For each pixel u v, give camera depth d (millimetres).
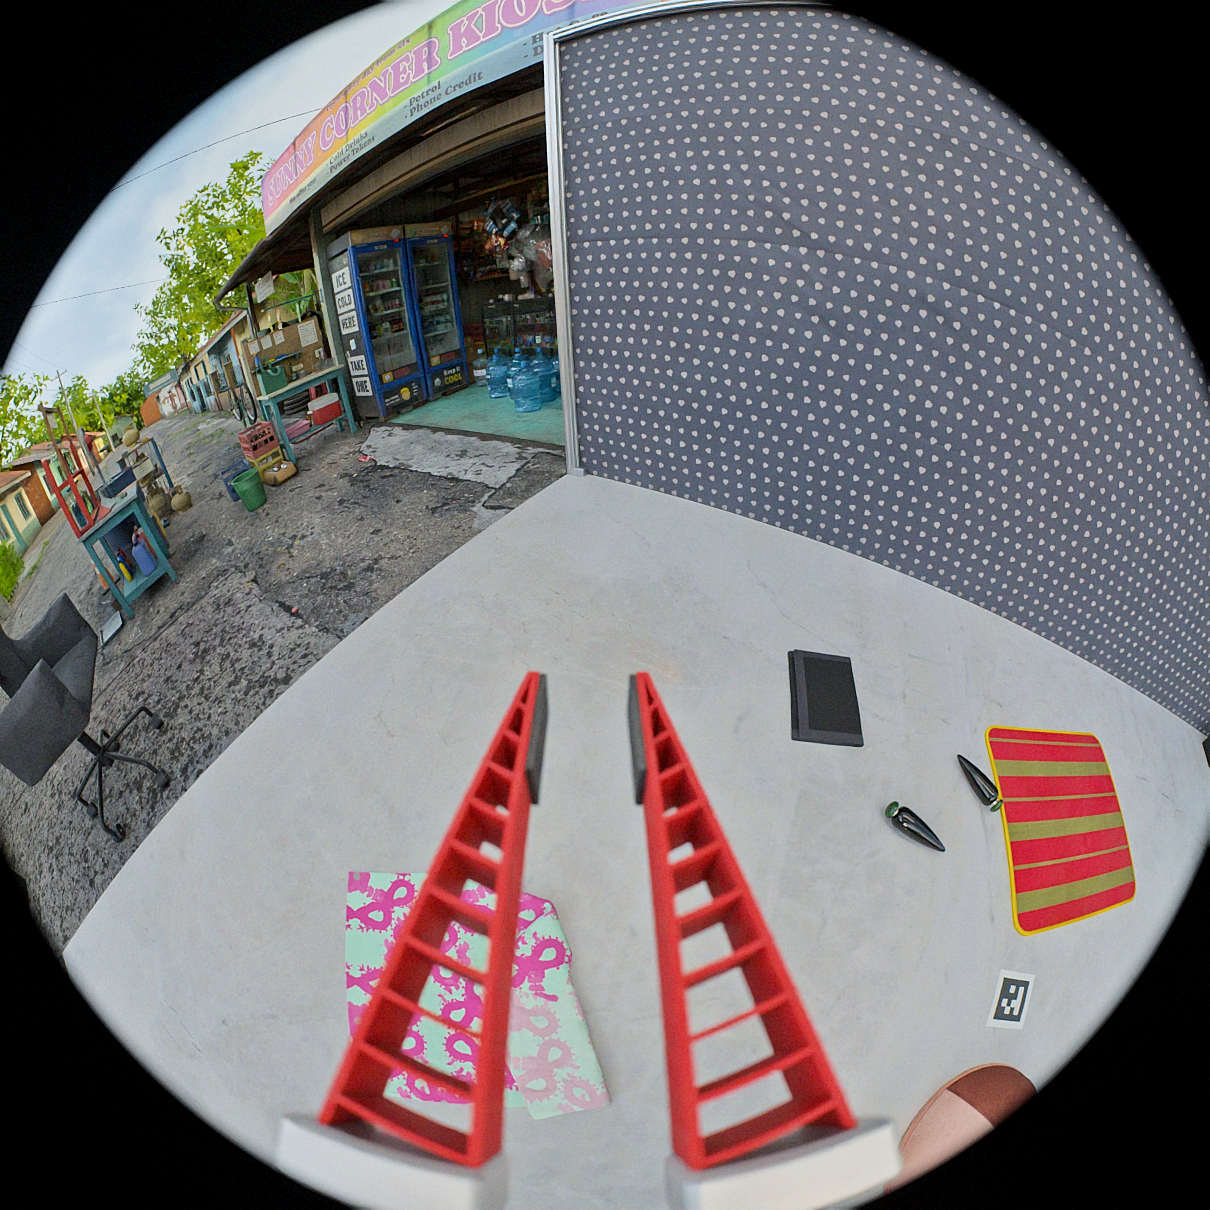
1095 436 274
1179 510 197
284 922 253
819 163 289
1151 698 326
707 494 738
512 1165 117
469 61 790
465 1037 205
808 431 566
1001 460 401
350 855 317
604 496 783
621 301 581
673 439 705
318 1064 156
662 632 525
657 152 373
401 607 573
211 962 195
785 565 619
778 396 558
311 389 5054
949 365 378
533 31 612
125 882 214
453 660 499
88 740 787
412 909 52
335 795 362
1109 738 312
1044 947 169
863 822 329
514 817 71
